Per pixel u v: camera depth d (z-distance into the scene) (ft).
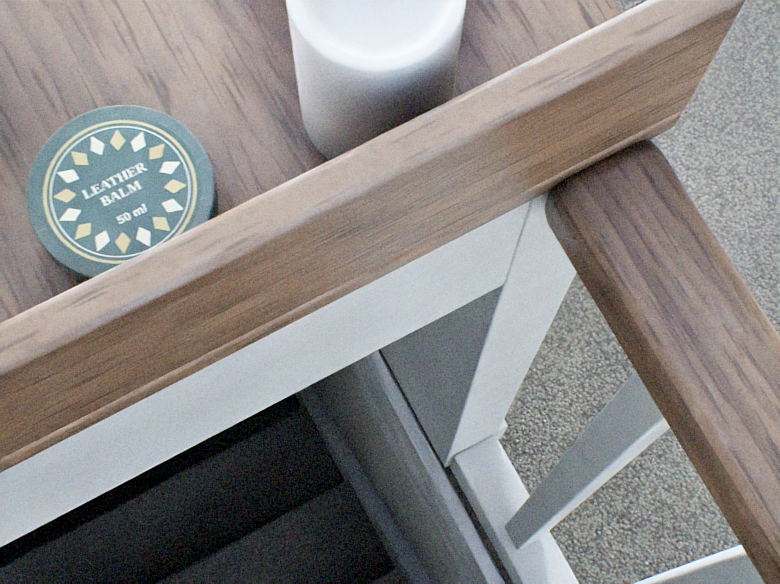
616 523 4.931
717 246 2.073
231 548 9.519
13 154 2.080
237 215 1.674
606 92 1.812
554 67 1.725
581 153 2.020
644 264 2.057
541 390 5.058
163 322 1.753
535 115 1.749
